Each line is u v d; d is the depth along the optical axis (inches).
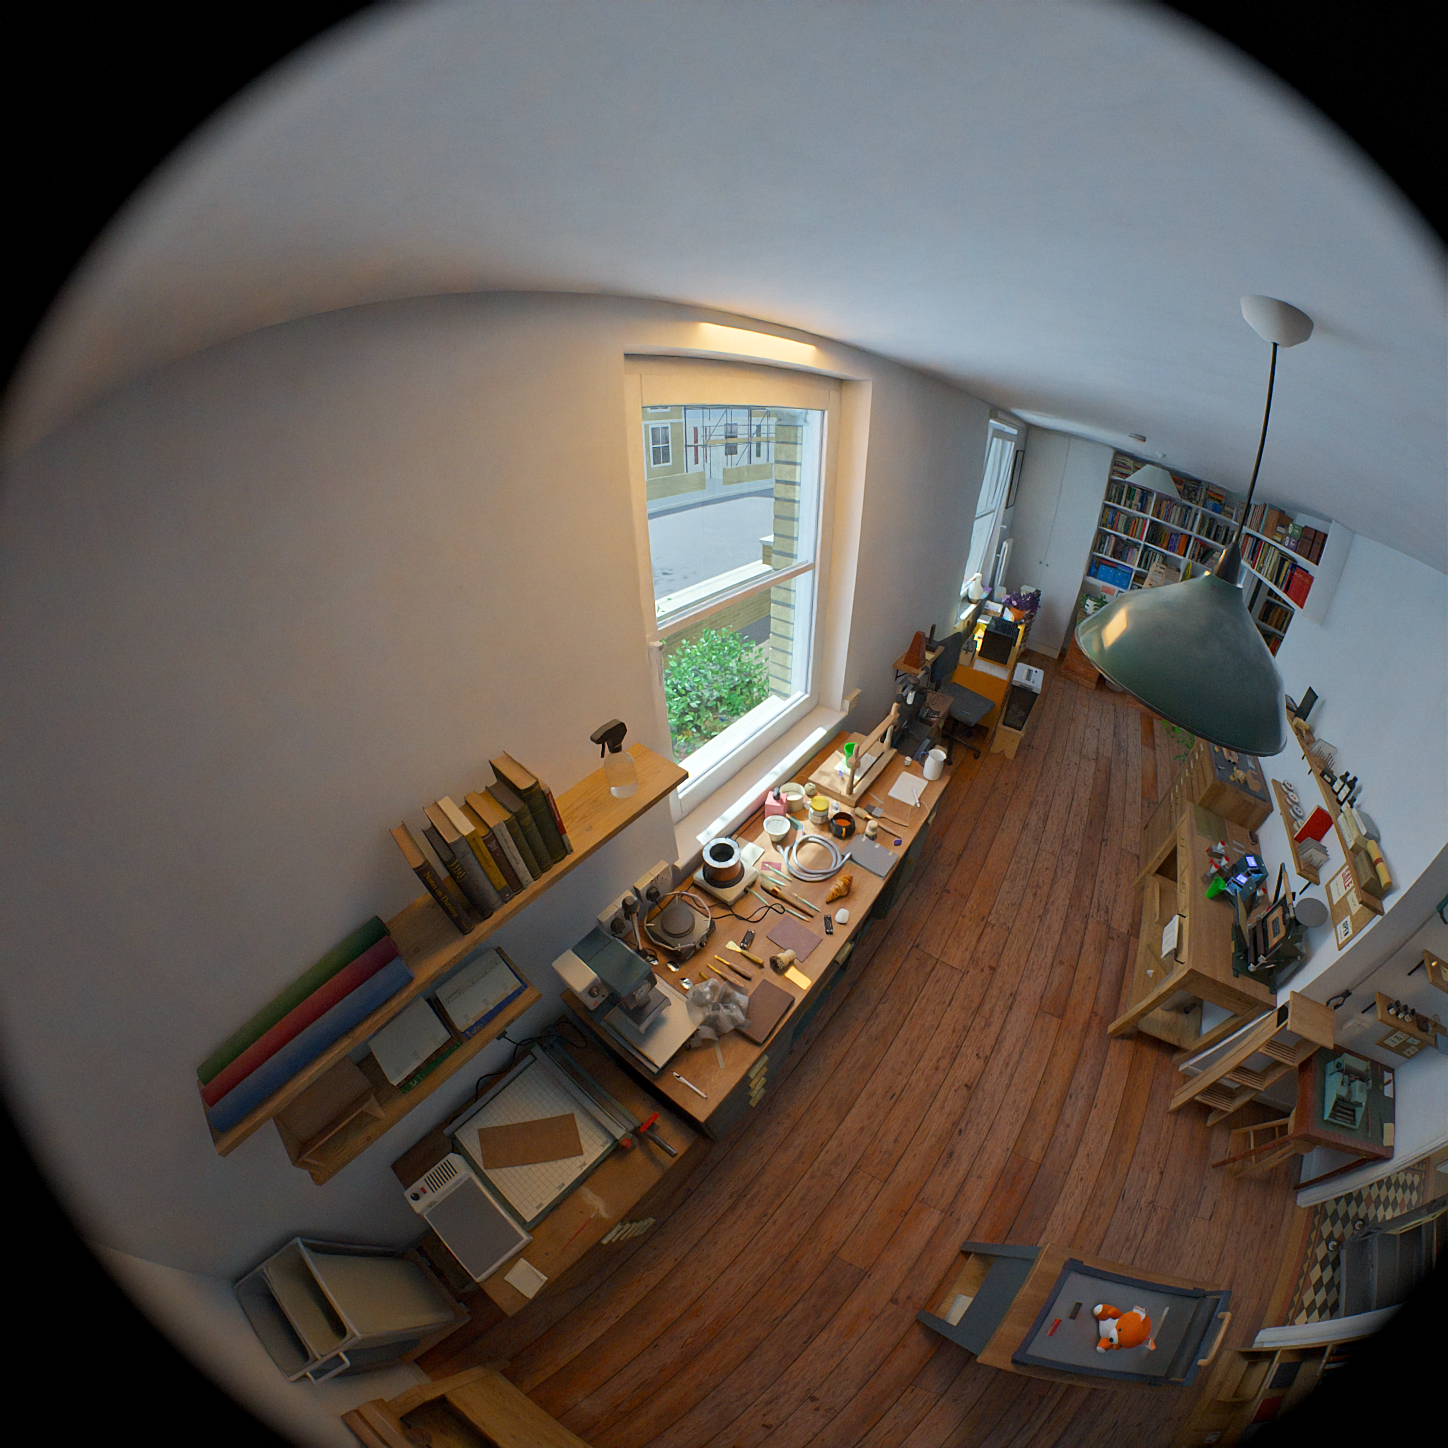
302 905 24.78
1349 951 35.19
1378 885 31.46
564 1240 33.44
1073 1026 80.54
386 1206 34.82
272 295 7.52
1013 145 5.78
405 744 29.81
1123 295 14.64
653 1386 28.80
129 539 8.53
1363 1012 33.20
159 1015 12.79
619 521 38.41
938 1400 24.84
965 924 103.35
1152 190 5.04
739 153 8.62
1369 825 37.81
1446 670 23.30
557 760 43.50
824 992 87.64
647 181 10.21
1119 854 117.56
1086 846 120.66
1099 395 48.89
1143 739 163.01
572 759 45.09
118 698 10.37
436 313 17.82
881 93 4.68
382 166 4.01
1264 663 14.87
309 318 11.70
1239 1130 49.25
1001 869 115.76
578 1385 26.46
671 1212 56.06
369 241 8.02
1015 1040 80.07
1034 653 217.40
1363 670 48.34
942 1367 30.48
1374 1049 30.82
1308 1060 39.83
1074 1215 49.20
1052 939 98.29
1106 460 152.43
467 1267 26.59
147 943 12.77
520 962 48.05
